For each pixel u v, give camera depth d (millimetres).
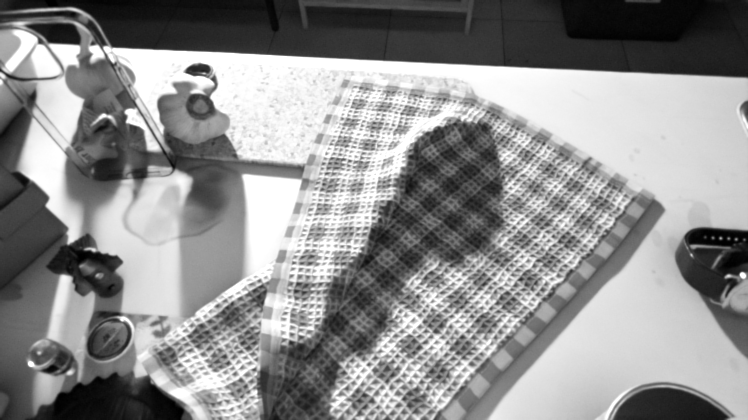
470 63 1834
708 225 372
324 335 327
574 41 1892
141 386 310
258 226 381
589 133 427
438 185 391
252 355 317
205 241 374
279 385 292
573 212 378
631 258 358
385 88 454
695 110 440
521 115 441
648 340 324
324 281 335
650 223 375
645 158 410
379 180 384
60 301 349
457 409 299
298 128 432
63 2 2105
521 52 1862
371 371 312
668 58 1826
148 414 301
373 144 416
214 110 400
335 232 360
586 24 1838
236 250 369
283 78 469
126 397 308
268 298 328
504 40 1904
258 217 385
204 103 397
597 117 438
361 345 322
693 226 372
